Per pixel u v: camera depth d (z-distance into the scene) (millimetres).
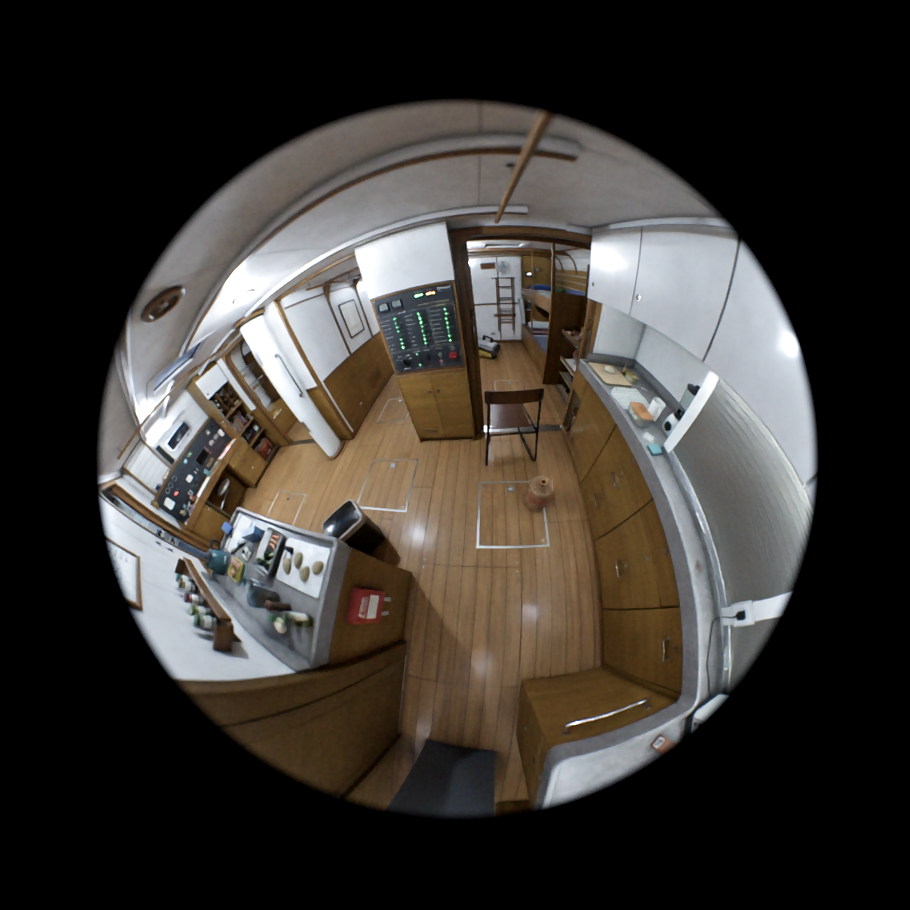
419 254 866
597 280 815
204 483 1474
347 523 1246
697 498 502
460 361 1525
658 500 649
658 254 289
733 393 272
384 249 818
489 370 3278
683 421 588
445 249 839
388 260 887
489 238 1187
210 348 837
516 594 1234
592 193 210
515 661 908
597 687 467
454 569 1426
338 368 2197
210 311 349
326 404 2111
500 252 2270
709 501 426
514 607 1174
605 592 984
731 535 274
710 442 431
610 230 457
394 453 2310
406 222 571
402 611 1188
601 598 1056
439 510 1775
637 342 1165
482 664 928
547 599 1163
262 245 213
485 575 1364
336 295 1849
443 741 499
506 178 239
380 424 2721
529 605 1162
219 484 1823
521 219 655
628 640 584
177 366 506
